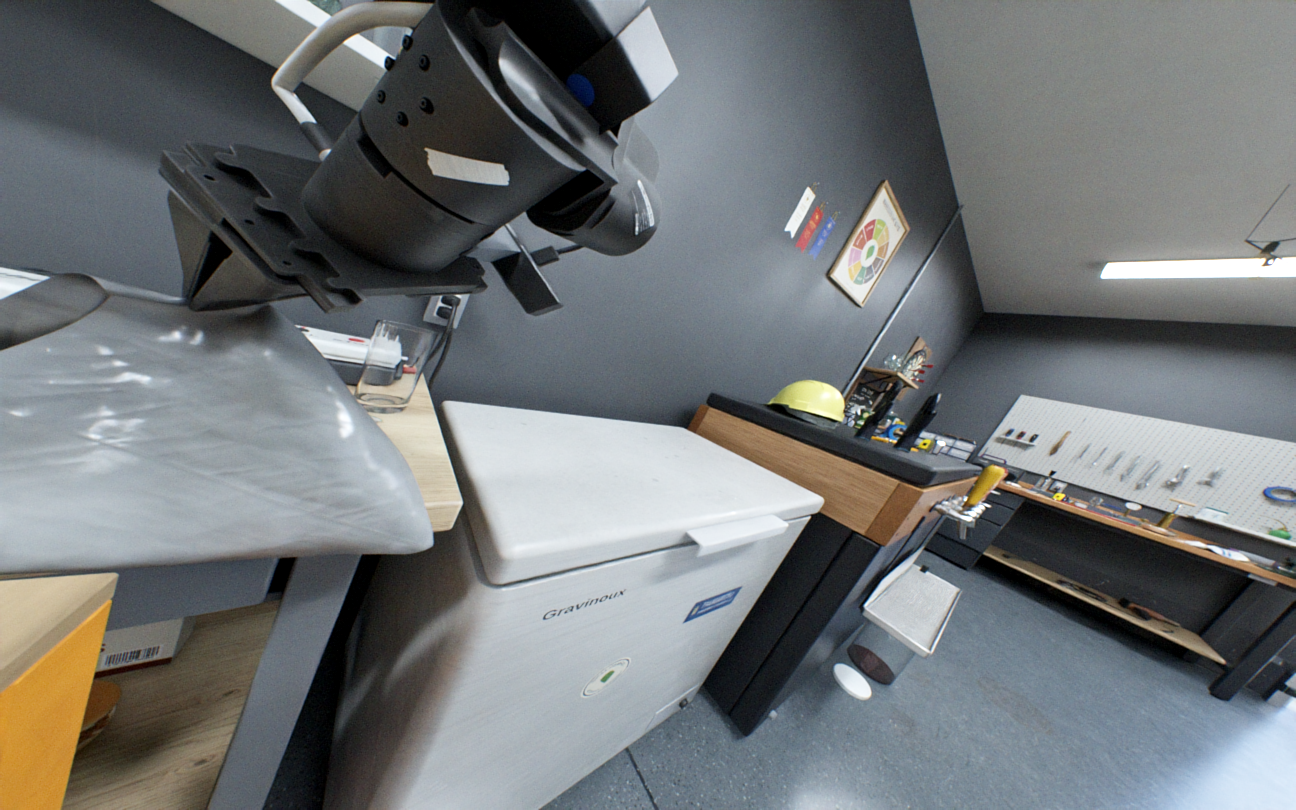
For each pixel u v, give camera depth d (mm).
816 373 1761
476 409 672
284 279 134
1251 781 1191
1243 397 2129
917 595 1019
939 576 2209
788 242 1206
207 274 146
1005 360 2968
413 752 346
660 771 721
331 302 134
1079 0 940
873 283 1680
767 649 825
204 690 498
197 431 164
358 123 108
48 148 400
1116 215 1629
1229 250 1641
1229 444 2111
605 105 119
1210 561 1794
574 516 379
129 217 449
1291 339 2065
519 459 490
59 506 139
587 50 107
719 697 880
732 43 798
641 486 522
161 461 157
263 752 331
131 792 393
